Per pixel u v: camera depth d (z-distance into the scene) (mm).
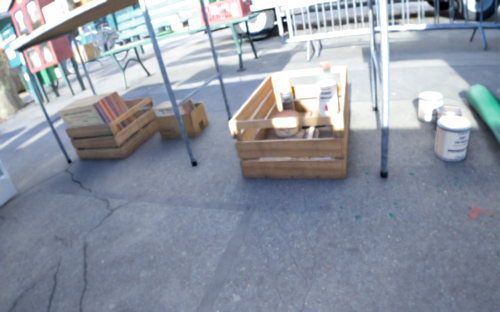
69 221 1010
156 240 835
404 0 3148
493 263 526
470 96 1112
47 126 2523
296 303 578
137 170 1263
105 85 3740
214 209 913
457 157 853
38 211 1124
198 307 612
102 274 746
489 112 946
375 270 603
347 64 2077
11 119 3761
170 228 872
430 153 928
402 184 828
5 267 822
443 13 3891
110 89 3333
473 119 1056
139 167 1285
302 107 1416
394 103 1330
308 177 954
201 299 630
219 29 4446
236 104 1760
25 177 1511
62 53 3491
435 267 567
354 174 922
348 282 594
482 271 521
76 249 859
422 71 1663
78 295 687
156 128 1644
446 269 554
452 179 792
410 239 651
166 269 728
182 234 838
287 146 915
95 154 1461
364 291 566
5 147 2316
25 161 1773
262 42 3862
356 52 2366
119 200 1073
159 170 1219
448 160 870
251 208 881
